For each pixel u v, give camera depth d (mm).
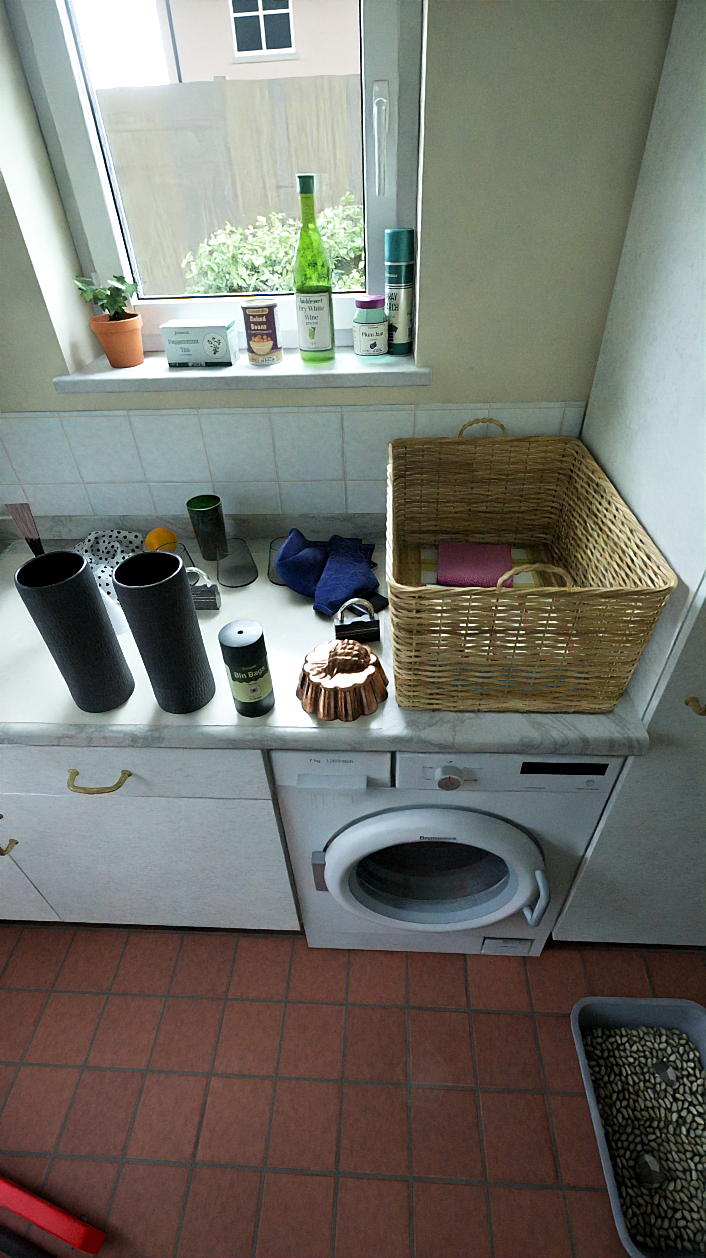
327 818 1075
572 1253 1050
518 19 801
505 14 798
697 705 794
